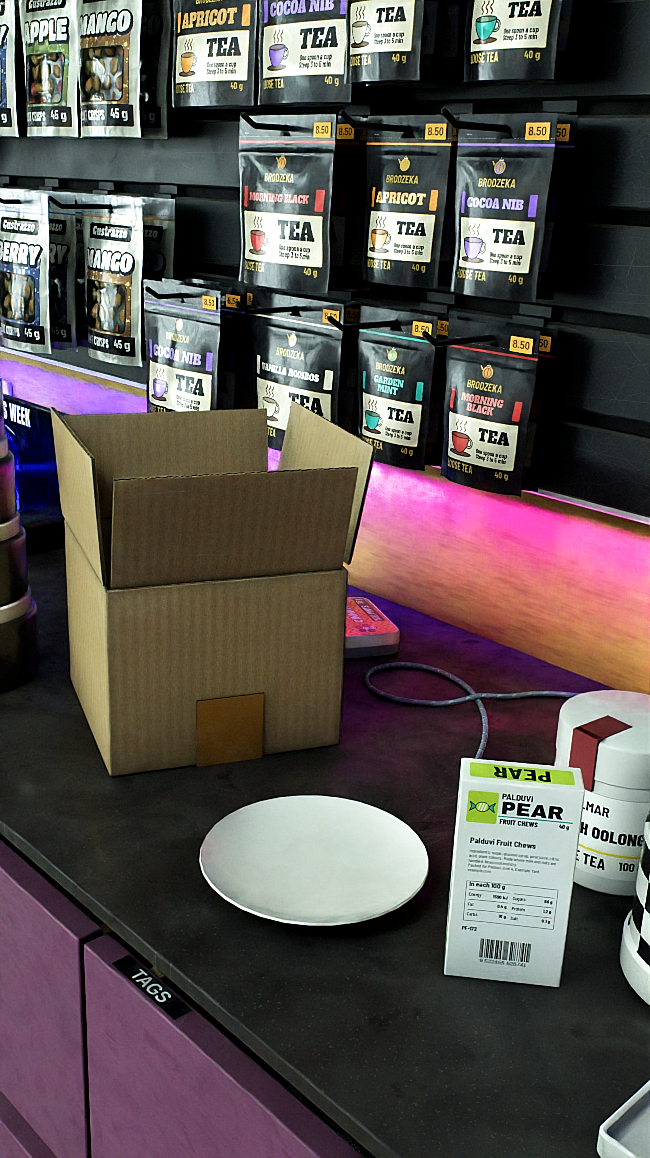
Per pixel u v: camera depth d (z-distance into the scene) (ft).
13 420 4.335
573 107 2.835
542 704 3.020
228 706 2.611
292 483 2.437
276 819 2.375
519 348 2.887
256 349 3.593
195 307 3.617
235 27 3.381
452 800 2.534
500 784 1.842
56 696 2.957
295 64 3.174
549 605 3.256
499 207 2.784
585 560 3.134
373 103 3.288
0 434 2.853
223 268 4.003
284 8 3.186
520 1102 1.707
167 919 2.093
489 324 2.943
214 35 3.440
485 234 2.825
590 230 2.846
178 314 3.692
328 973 1.968
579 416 3.040
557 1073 1.766
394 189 3.042
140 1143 2.226
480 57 2.730
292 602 2.587
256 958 1.999
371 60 2.862
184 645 2.528
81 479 2.477
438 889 2.214
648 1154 1.608
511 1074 1.761
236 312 3.619
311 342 3.383
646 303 2.772
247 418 3.011
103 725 2.587
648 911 1.899
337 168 3.191
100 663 2.556
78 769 2.603
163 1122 2.136
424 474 3.511
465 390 3.023
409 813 2.475
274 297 3.485
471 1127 1.659
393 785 2.587
